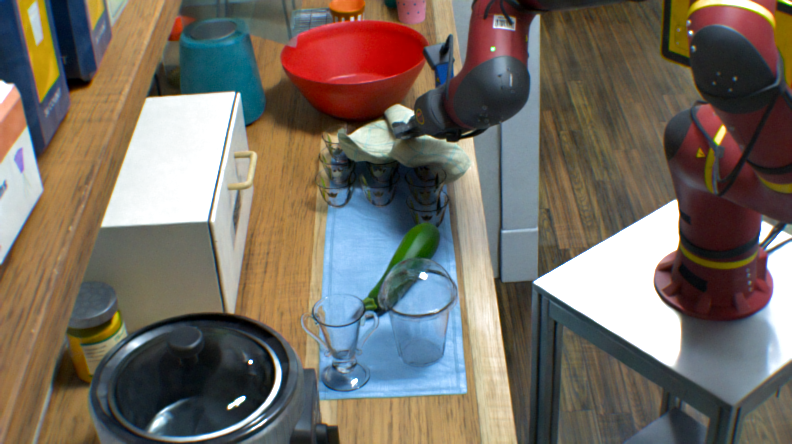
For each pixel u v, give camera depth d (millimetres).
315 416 1328
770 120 1326
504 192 3018
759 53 1247
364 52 2204
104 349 1483
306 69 2158
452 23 2442
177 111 1761
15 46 788
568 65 4279
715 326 1831
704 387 1710
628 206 3458
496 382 1487
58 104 868
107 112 905
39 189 780
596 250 2029
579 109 3986
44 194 804
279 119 2119
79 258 775
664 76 4172
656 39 4444
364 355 1545
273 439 1240
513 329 3000
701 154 1639
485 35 1576
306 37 2167
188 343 1252
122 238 1509
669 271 1943
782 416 2651
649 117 3916
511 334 2983
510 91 1551
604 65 4267
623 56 4326
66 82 945
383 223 1810
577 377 2827
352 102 2014
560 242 3319
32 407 651
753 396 1711
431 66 1703
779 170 1420
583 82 4157
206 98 1792
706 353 1776
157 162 1632
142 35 1030
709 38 1245
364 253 1744
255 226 1823
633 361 1826
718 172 1532
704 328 1828
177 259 1529
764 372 1727
